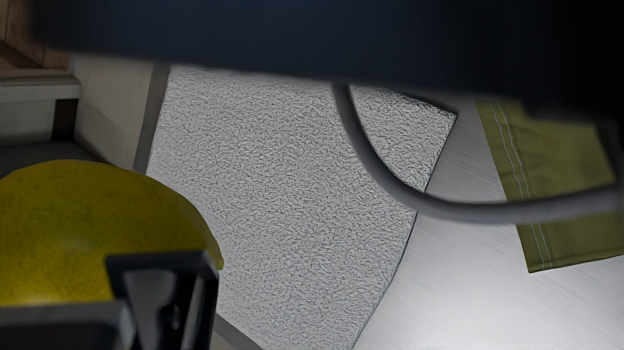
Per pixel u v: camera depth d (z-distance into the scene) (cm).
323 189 45.2
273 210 48.7
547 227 35.3
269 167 48.1
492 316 39.1
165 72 54.2
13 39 233.8
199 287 16.9
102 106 204.8
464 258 39.5
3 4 233.9
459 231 39.4
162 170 56.3
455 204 10.6
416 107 39.0
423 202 11.1
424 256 41.3
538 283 36.8
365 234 43.5
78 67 209.4
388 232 42.2
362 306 44.8
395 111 40.0
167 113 54.3
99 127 208.2
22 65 217.5
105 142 207.7
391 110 40.1
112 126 203.5
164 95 54.1
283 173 47.3
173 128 54.2
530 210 9.5
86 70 206.7
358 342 46.3
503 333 38.8
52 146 207.6
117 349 8.2
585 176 33.1
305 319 48.8
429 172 39.4
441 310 41.3
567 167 33.6
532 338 37.7
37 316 8.5
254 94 47.6
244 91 48.2
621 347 34.4
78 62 208.8
